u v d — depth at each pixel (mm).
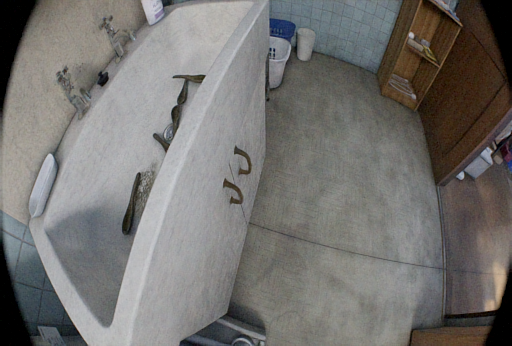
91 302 158
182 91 496
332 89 1469
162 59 496
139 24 457
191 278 303
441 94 1004
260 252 982
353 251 944
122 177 398
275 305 865
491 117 452
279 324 823
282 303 867
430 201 1007
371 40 1356
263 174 1168
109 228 343
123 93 385
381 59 1445
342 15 1310
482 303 560
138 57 405
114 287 234
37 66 164
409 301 767
